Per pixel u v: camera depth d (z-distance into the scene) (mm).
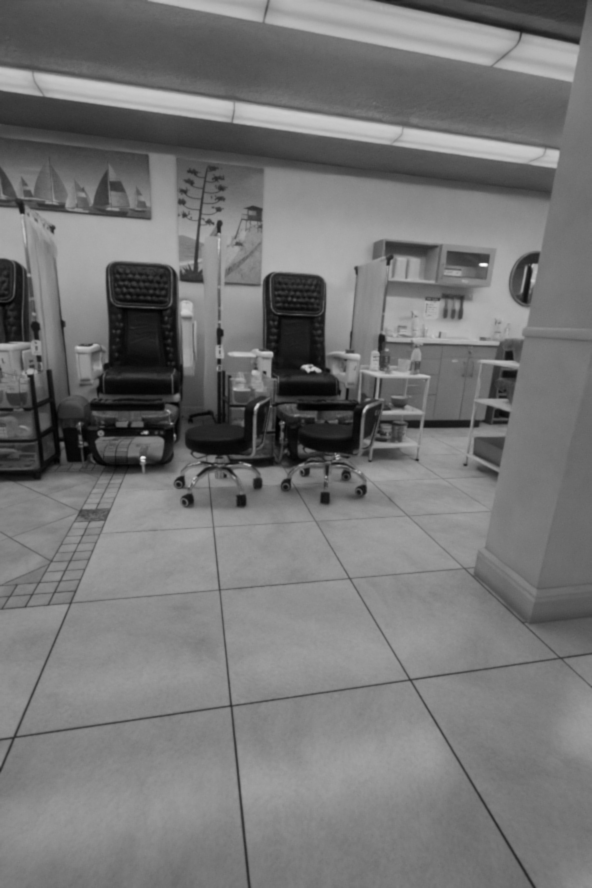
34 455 2798
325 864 851
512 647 1453
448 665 1363
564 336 1408
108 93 2764
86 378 3086
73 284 3860
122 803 940
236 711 1171
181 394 3385
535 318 1534
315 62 2432
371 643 1442
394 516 2404
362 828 914
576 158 1359
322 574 1822
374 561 1939
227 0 1903
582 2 1682
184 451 3376
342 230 4209
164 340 3628
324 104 2899
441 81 2564
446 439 4087
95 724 1118
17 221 3644
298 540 2094
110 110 3125
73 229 3744
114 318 3512
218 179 3834
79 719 1129
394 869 848
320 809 946
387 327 4443
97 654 1344
